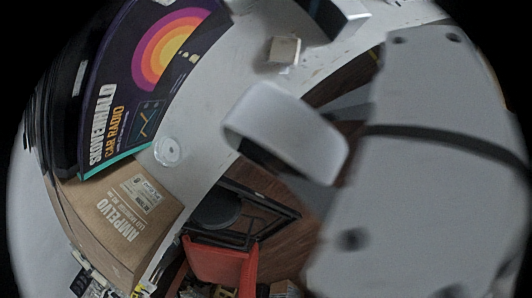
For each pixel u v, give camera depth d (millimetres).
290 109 85
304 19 124
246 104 82
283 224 1254
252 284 788
